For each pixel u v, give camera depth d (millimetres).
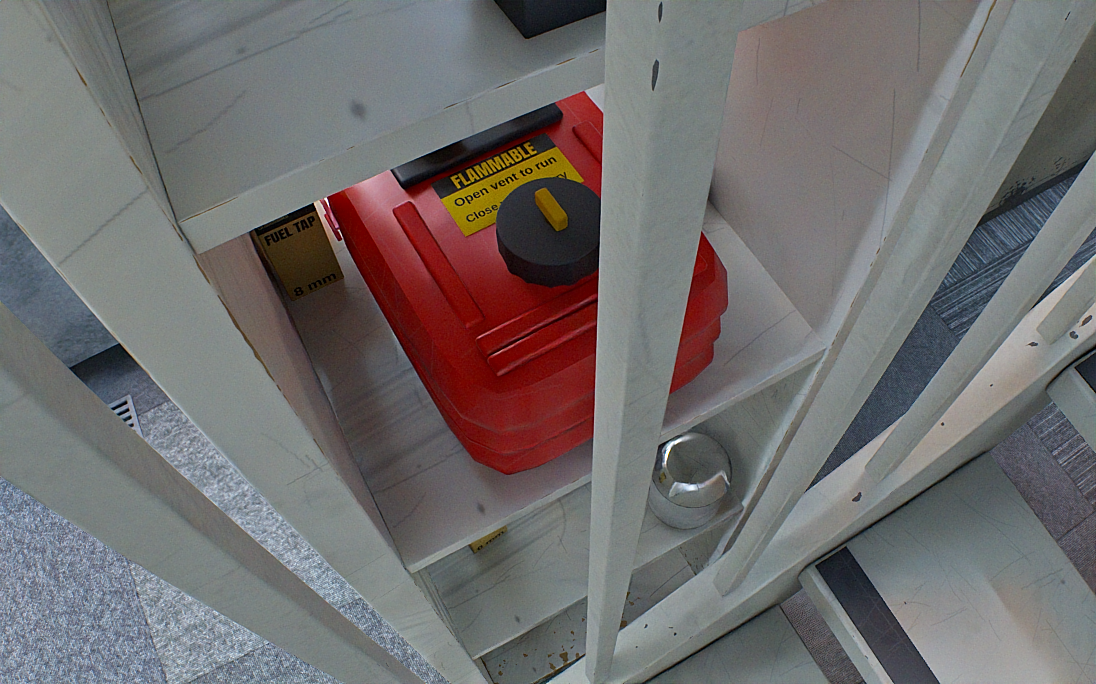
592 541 413
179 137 248
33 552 1338
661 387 254
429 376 536
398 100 253
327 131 247
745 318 642
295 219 586
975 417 629
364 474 586
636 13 135
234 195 236
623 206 180
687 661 895
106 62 223
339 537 453
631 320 210
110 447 149
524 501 575
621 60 148
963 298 1557
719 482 861
